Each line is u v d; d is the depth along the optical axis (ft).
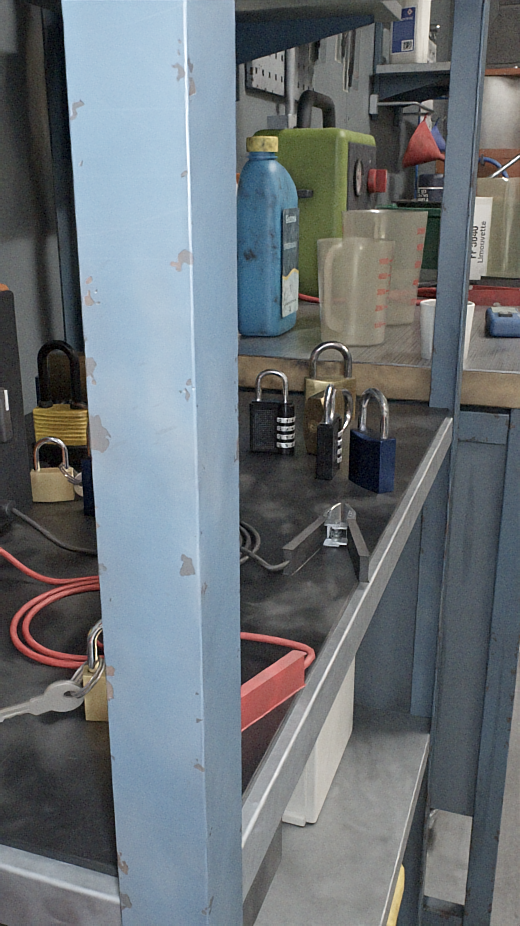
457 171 2.727
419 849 3.545
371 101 8.021
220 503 0.800
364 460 2.142
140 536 0.777
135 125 0.665
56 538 1.782
